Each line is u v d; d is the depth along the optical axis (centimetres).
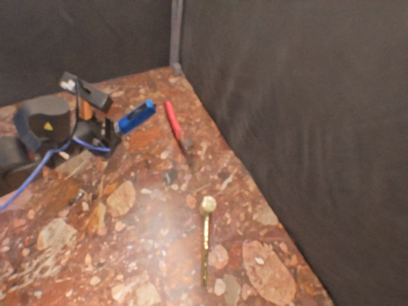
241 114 63.8
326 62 35.6
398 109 27.9
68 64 81.6
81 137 37.1
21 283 48.3
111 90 90.8
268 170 57.8
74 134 36.1
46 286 48.0
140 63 94.8
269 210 60.2
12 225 55.9
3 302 46.1
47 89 85.8
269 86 48.9
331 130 37.7
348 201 38.4
